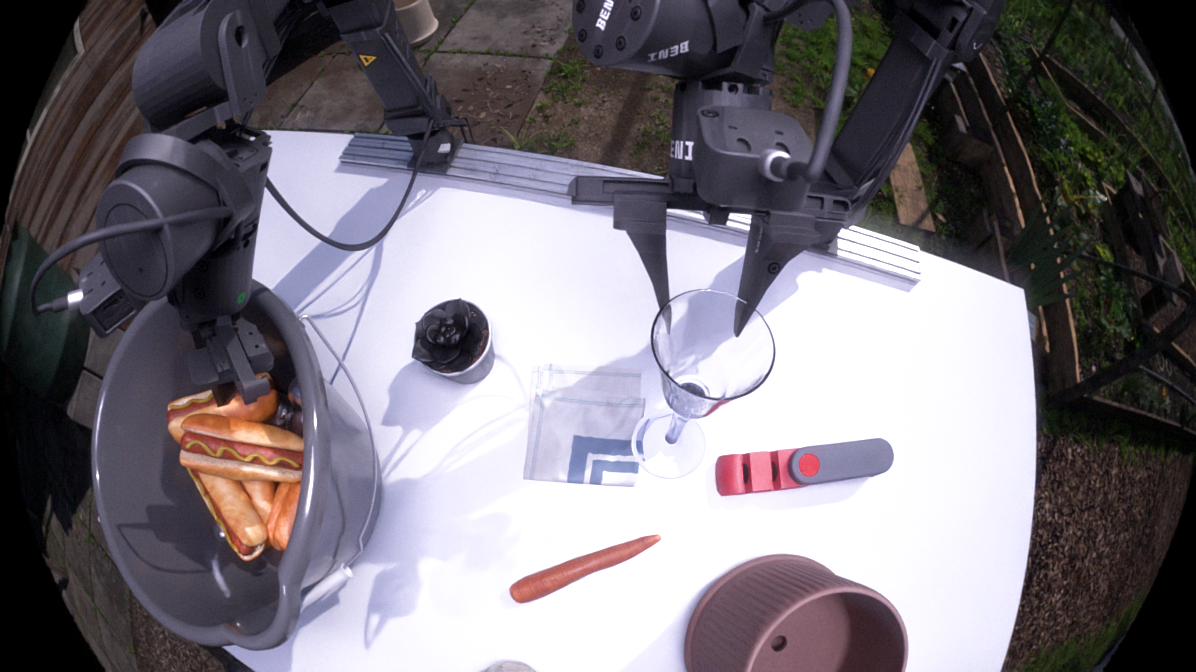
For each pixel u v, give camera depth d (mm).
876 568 475
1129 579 926
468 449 538
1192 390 1191
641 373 576
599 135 1828
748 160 171
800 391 566
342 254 643
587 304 611
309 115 1934
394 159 692
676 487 522
